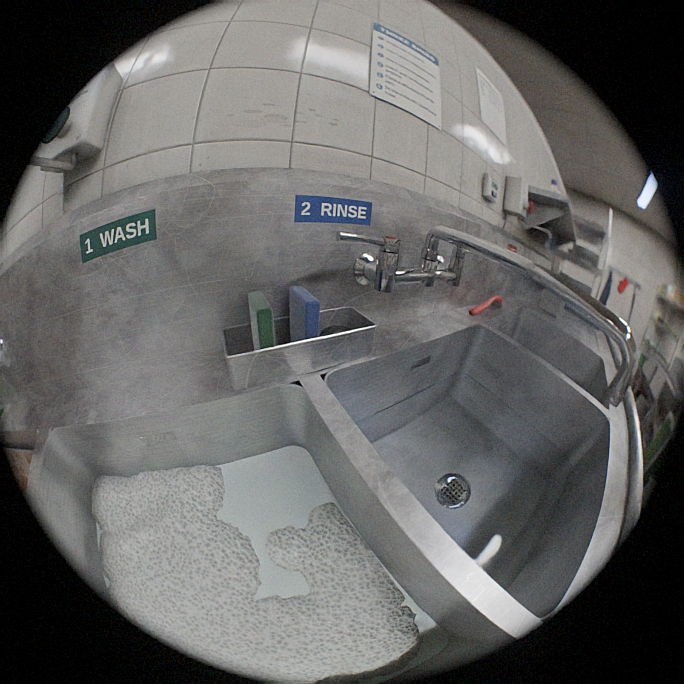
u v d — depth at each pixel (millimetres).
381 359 371
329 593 139
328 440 248
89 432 153
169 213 194
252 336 328
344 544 202
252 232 264
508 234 628
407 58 193
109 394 207
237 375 260
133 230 175
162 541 141
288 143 253
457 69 228
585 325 706
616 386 86
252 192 237
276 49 127
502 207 586
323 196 284
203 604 80
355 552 191
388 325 465
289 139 249
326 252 332
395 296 448
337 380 342
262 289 310
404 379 442
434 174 397
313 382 301
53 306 122
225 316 300
